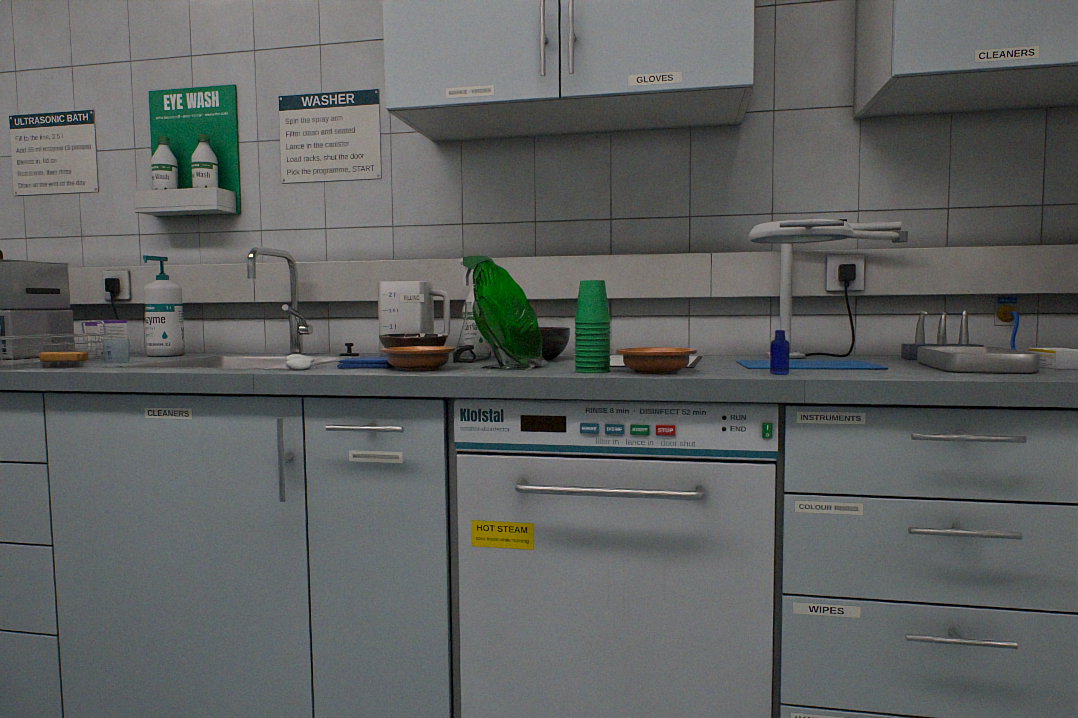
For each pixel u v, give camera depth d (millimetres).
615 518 1282
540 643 1328
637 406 1259
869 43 1558
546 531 1309
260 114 1998
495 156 1878
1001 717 1183
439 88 1563
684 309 1813
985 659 1181
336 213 1976
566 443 1289
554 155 1848
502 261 1849
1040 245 1607
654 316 1829
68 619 1533
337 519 1391
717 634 1262
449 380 1302
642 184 1810
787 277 1656
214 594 1458
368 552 1384
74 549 1516
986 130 1651
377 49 1918
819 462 1209
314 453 1390
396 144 1928
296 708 1441
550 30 1507
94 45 2083
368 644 1399
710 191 1779
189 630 1476
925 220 1690
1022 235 1652
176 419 1444
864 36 1601
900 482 1186
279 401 1396
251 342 2057
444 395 1306
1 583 1560
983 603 1175
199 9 2010
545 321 1885
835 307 1743
